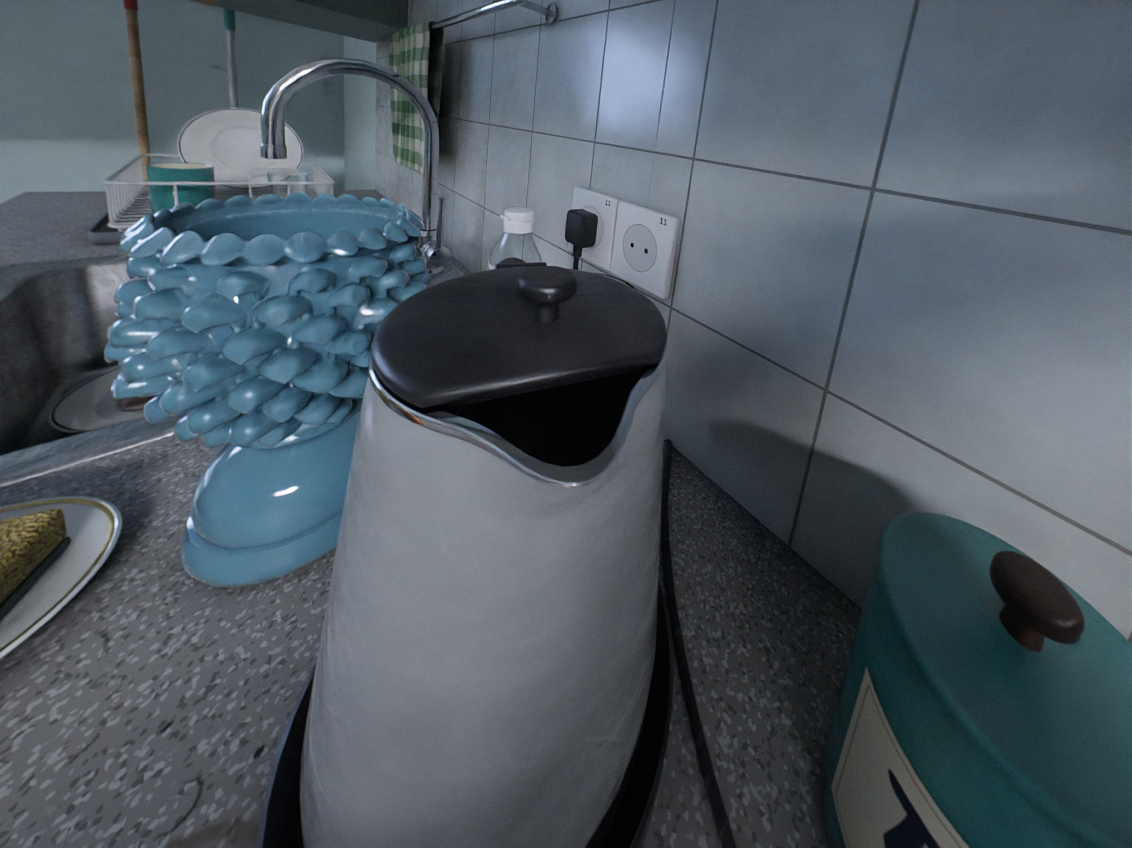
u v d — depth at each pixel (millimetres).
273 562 220
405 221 251
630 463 131
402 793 111
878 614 157
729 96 308
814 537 271
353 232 289
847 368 252
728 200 312
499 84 596
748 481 307
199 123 862
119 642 192
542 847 124
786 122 276
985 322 203
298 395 206
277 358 191
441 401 110
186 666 188
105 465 276
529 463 97
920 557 164
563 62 471
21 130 1144
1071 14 178
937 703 126
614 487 125
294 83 493
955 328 212
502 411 237
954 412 213
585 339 142
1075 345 181
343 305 209
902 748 134
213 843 145
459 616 108
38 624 186
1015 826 110
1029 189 190
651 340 152
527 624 111
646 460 142
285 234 268
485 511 106
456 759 111
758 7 288
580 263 459
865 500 247
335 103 1664
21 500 248
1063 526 185
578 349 137
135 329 182
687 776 175
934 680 126
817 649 227
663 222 350
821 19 257
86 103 1215
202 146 876
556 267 156
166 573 221
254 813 152
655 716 180
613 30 404
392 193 1092
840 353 255
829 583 264
